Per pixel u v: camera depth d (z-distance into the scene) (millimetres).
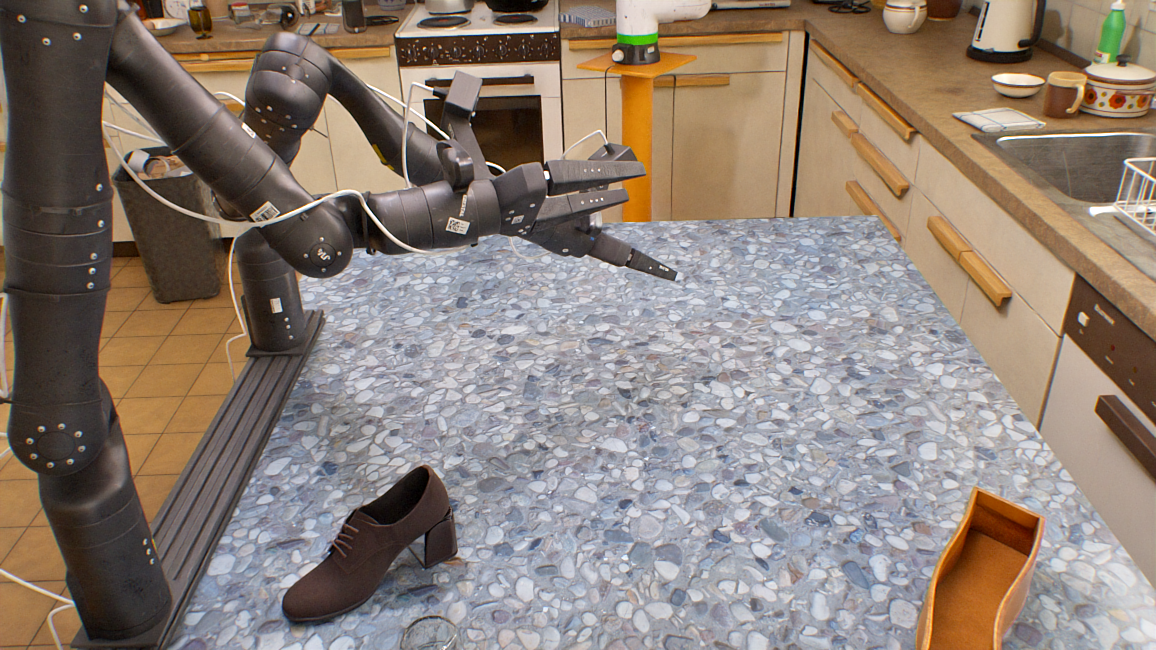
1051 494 1306
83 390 926
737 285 1902
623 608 1147
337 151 3613
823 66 3234
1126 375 1515
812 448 1417
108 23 798
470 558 1233
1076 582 1160
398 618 1146
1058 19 2799
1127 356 1511
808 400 1530
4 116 859
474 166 1055
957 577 1153
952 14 3241
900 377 1581
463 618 1142
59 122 811
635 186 3291
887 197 2630
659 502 1319
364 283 1969
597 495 1337
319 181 3671
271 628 1138
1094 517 1262
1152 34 2354
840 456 1397
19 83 790
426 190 1013
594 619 1134
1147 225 1666
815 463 1385
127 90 884
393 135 1247
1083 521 1256
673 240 2108
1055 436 1759
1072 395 1694
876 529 1256
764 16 3436
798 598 1152
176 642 1124
